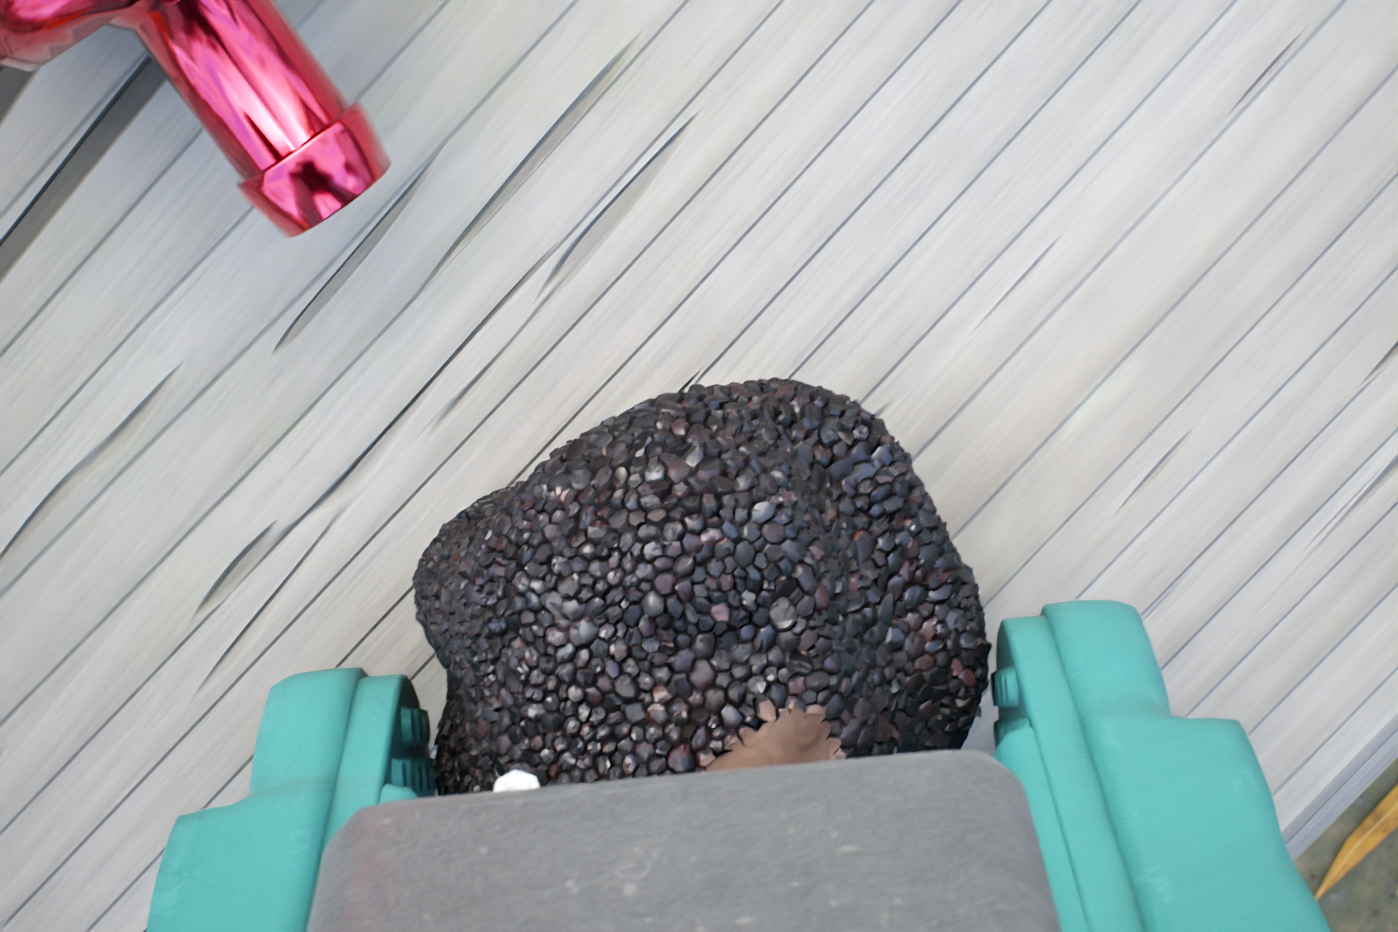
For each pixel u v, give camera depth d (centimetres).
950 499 23.9
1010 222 23.2
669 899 12.2
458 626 21.1
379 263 22.8
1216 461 23.8
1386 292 23.5
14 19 19.5
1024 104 22.9
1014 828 12.6
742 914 12.1
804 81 22.6
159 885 19.3
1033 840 12.7
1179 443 23.8
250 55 20.3
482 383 23.1
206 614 23.6
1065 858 18.7
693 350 23.2
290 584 23.5
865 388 23.6
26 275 22.6
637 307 23.1
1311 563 24.3
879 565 21.6
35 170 22.4
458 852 12.8
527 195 22.7
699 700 20.4
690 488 20.4
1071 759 19.9
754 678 20.4
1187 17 22.9
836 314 23.3
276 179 20.5
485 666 20.8
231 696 23.8
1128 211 23.3
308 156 20.4
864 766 13.2
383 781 20.6
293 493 23.3
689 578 20.2
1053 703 20.7
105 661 23.6
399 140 22.6
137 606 23.5
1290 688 24.7
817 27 22.5
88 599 23.5
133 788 24.0
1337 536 24.3
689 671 20.4
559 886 12.4
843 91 22.7
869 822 12.7
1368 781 25.4
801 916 12.0
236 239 22.8
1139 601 24.2
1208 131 23.2
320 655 23.8
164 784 24.0
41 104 22.2
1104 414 23.7
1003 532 23.9
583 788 13.3
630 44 22.4
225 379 23.1
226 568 23.4
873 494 21.7
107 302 22.8
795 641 20.5
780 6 22.4
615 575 20.3
